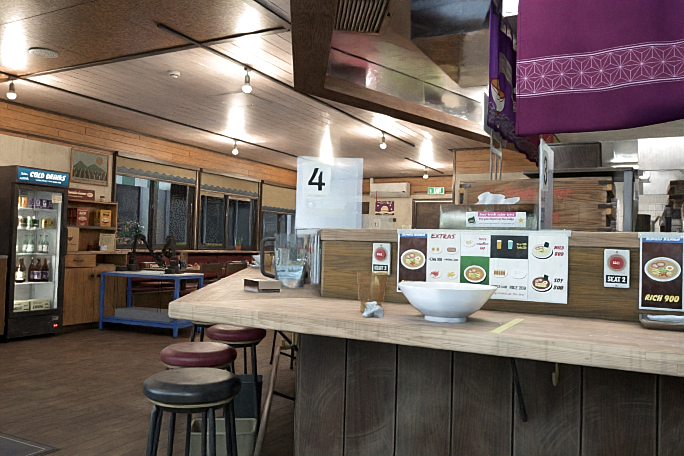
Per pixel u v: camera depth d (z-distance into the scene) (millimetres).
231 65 4690
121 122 7106
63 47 4371
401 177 11676
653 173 8197
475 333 1047
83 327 6555
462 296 1120
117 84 5368
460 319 1175
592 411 1261
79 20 3819
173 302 1400
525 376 1331
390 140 7762
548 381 1307
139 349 5499
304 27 2954
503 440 1348
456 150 8230
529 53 2338
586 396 1268
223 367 2320
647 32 2122
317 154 9144
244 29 3891
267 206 10357
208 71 4873
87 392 3907
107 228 7045
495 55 2760
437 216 11368
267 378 4471
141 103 6086
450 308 1138
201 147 8805
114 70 4926
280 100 5782
